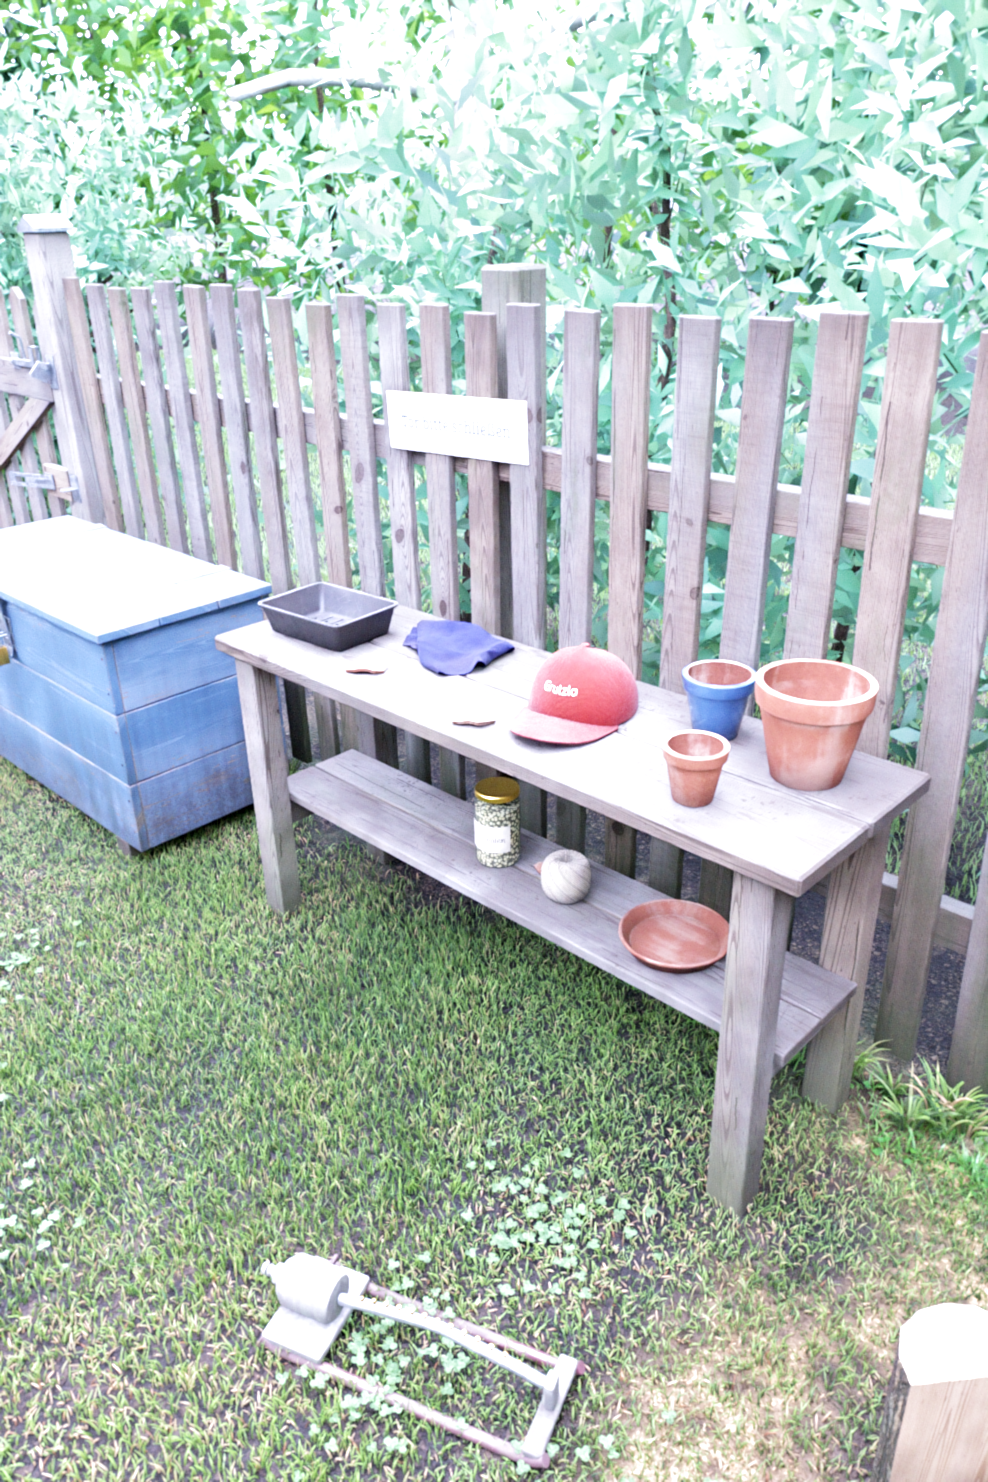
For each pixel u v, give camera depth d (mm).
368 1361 1411
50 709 2585
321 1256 1562
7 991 2096
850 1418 1343
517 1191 1665
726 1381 1382
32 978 2160
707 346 1640
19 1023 2030
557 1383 1325
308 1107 1828
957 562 1481
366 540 2372
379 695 1830
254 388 2476
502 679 1878
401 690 1846
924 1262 1537
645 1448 1306
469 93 2251
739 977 1449
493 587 2142
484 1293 1510
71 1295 1515
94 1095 1857
